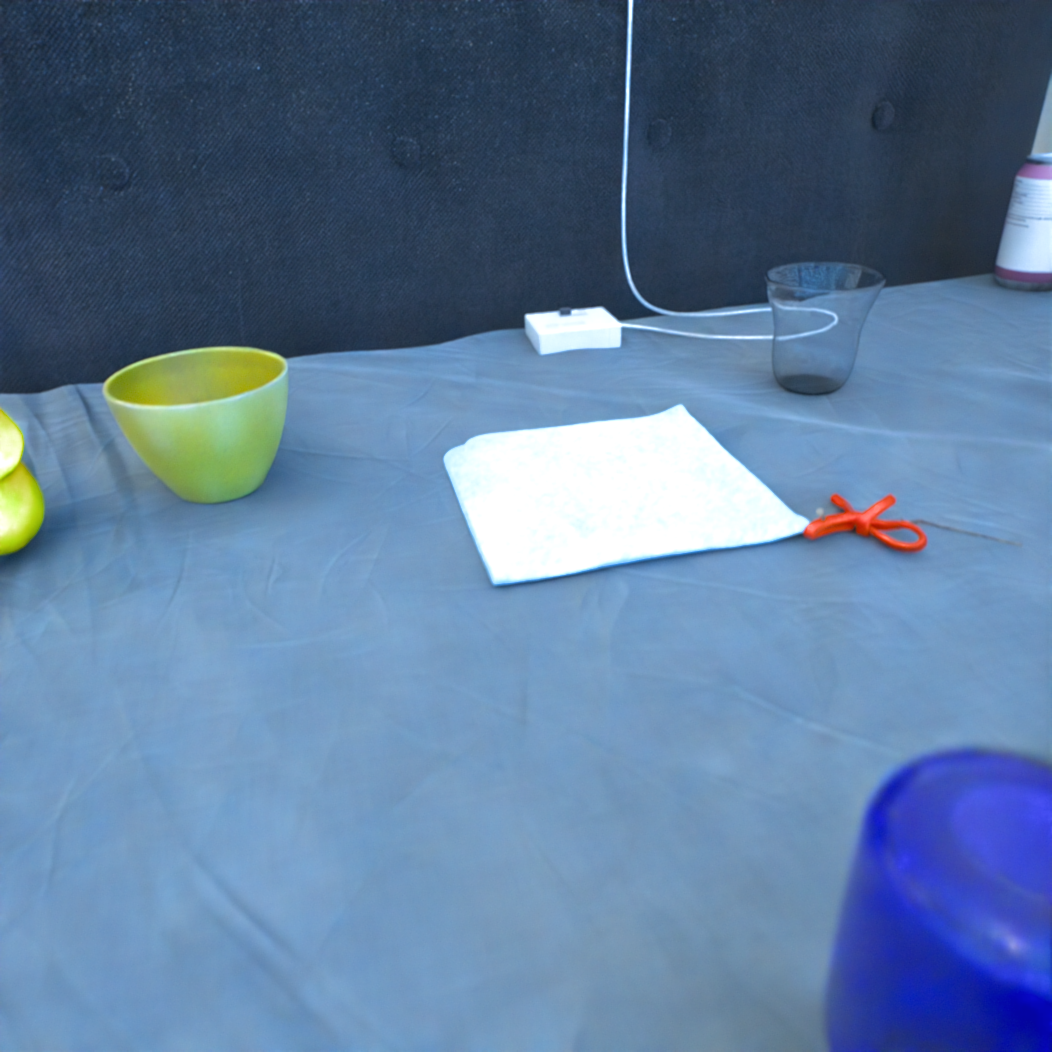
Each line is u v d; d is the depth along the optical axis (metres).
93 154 0.705
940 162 0.901
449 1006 0.248
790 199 0.874
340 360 0.744
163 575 0.452
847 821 0.298
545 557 0.443
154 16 0.664
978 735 0.334
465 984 0.253
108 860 0.298
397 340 0.828
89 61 0.669
